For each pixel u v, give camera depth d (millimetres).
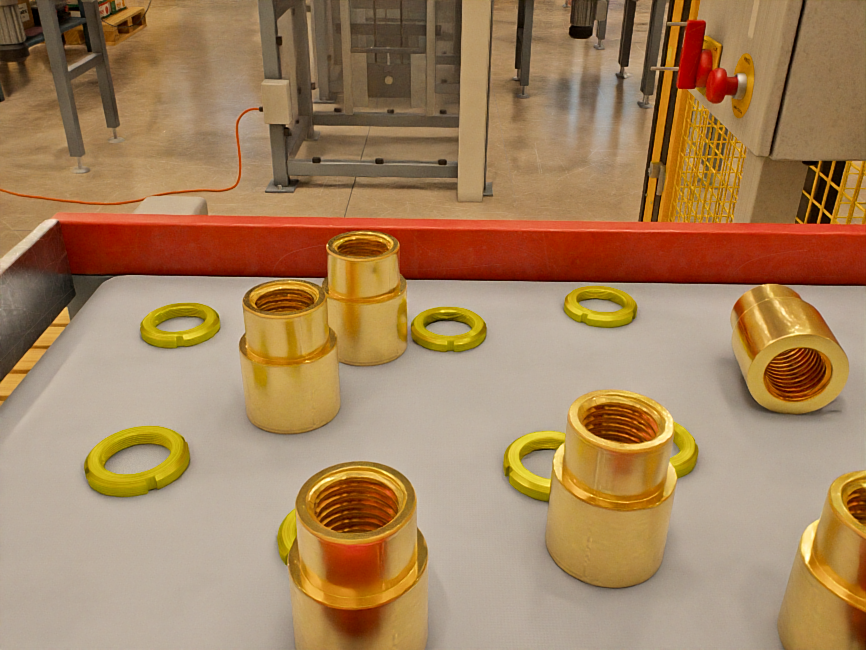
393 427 524
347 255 557
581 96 5045
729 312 664
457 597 405
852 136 921
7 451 499
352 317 568
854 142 924
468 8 3105
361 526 378
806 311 541
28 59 5664
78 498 464
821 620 355
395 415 535
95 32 3861
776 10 887
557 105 4855
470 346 608
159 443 505
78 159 3701
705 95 1100
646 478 386
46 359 594
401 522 334
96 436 513
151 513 454
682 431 510
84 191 3513
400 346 595
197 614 394
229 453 499
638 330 637
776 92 902
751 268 708
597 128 4450
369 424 527
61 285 688
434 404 547
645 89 4775
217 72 5455
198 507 458
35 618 392
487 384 569
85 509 456
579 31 4691
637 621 394
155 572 417
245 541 436
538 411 541
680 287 702
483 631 387
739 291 697
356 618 337
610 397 416
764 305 554
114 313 649
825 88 896
